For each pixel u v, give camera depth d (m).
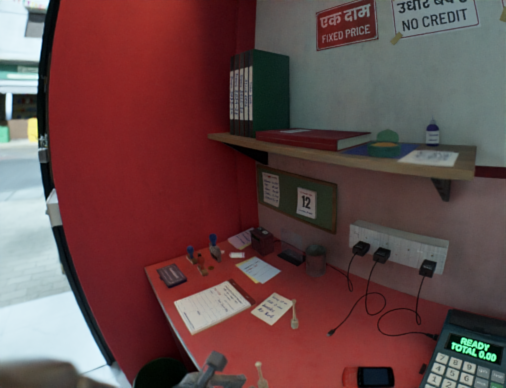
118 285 0.545
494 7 0.437
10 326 0.468
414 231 0.568
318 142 0.533
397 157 0.418
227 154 0.966
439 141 0.540
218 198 0.918
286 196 0.899
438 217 0.527
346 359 0.349
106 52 0.599
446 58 0.528
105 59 0.598
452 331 0.332
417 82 0.582
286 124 0.860
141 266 0.628
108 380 0.474
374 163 0.401
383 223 0.634
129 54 0.662
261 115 0.773
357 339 0.408
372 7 0.662
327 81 0.782
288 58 0.873
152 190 0.709
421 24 0.566
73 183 0.500
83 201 0.517
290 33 0.904
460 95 0.506
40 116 0.570
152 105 0.730
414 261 0.515
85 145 0.544
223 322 0.453
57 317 0.669
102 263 0.523
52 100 0.465
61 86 0.487
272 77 0.812
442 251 0.469
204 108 0.891
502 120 0.436
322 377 0.304
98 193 0.560
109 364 0.546
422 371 0.275
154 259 0.672
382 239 0.585
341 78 0.745
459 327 0.338
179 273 0.616
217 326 0.435
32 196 2.028
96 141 0.573
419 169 0.346
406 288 0.562
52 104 0.465
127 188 0.640
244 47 1.019
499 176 0.433
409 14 0.588
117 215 0.599
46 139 0.469
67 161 0.493
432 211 0.540
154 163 0.725
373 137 0.668
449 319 0.365
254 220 1.031
